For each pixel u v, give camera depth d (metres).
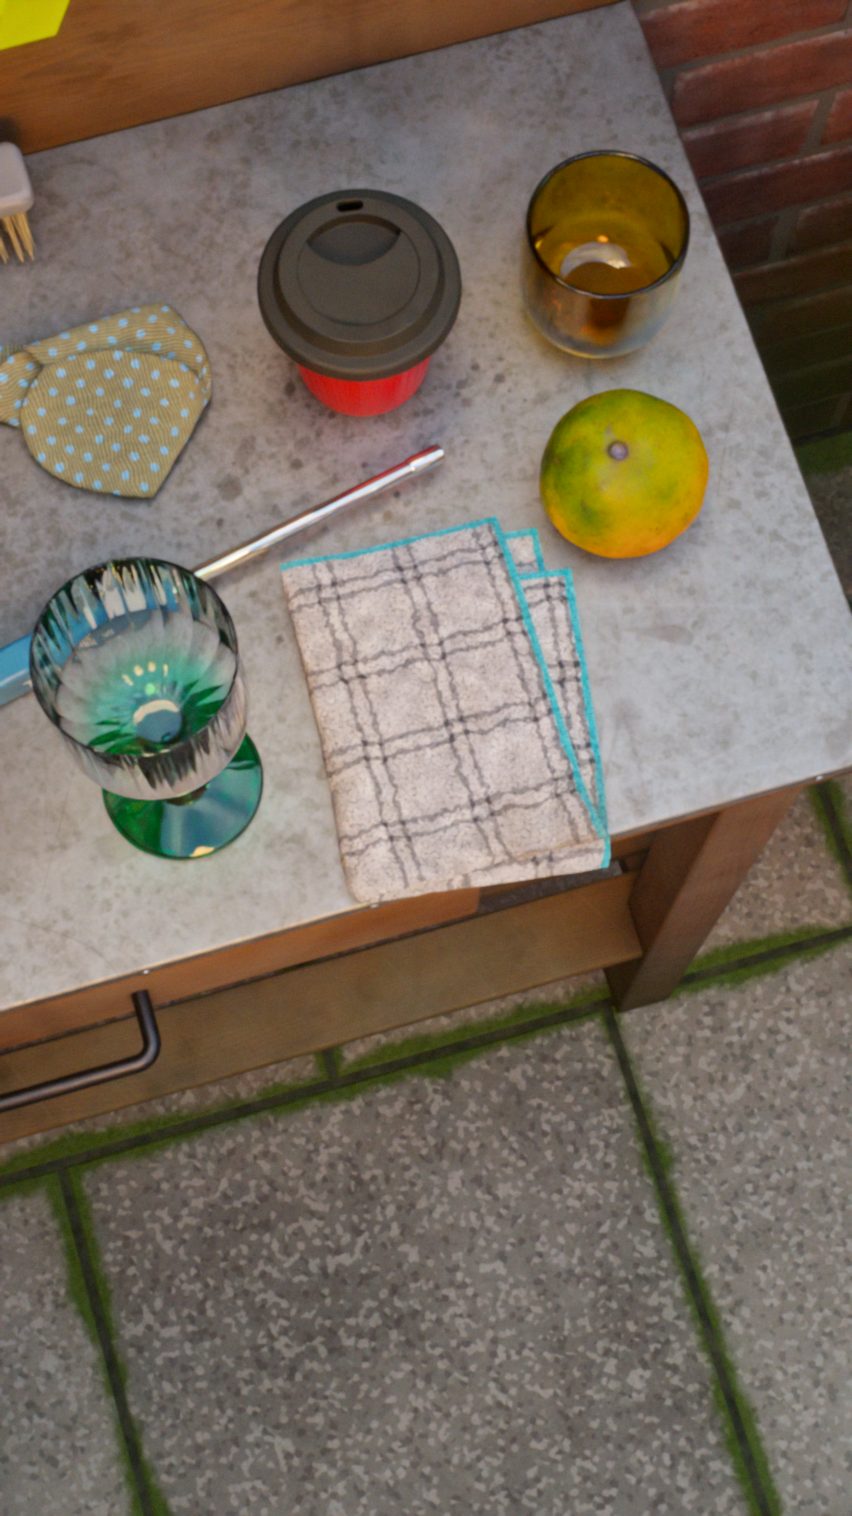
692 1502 1.808
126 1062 1.144
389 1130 1.880
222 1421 1.820
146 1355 1.833
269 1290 1.847
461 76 1.206
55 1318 1.840
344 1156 1.874
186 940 1.088
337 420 1.156
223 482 1.147
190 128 1.197
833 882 1.936
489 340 1.168
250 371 1.162
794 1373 1.834
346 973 1.660
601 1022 1.904
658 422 1.087
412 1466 1.813
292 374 1.162
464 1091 1.889
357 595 1.115
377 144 1.196
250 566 1.136
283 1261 1.853
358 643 1.109
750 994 1.912
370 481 1.124
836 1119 1.886
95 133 1.194
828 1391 1.831
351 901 1.093
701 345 1.168
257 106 1.201
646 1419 1.824
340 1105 1.885
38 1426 1.819
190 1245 1.855
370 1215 1.863
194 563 1.136
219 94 1.194
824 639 1.129
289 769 1.109
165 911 1.091
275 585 1.133
